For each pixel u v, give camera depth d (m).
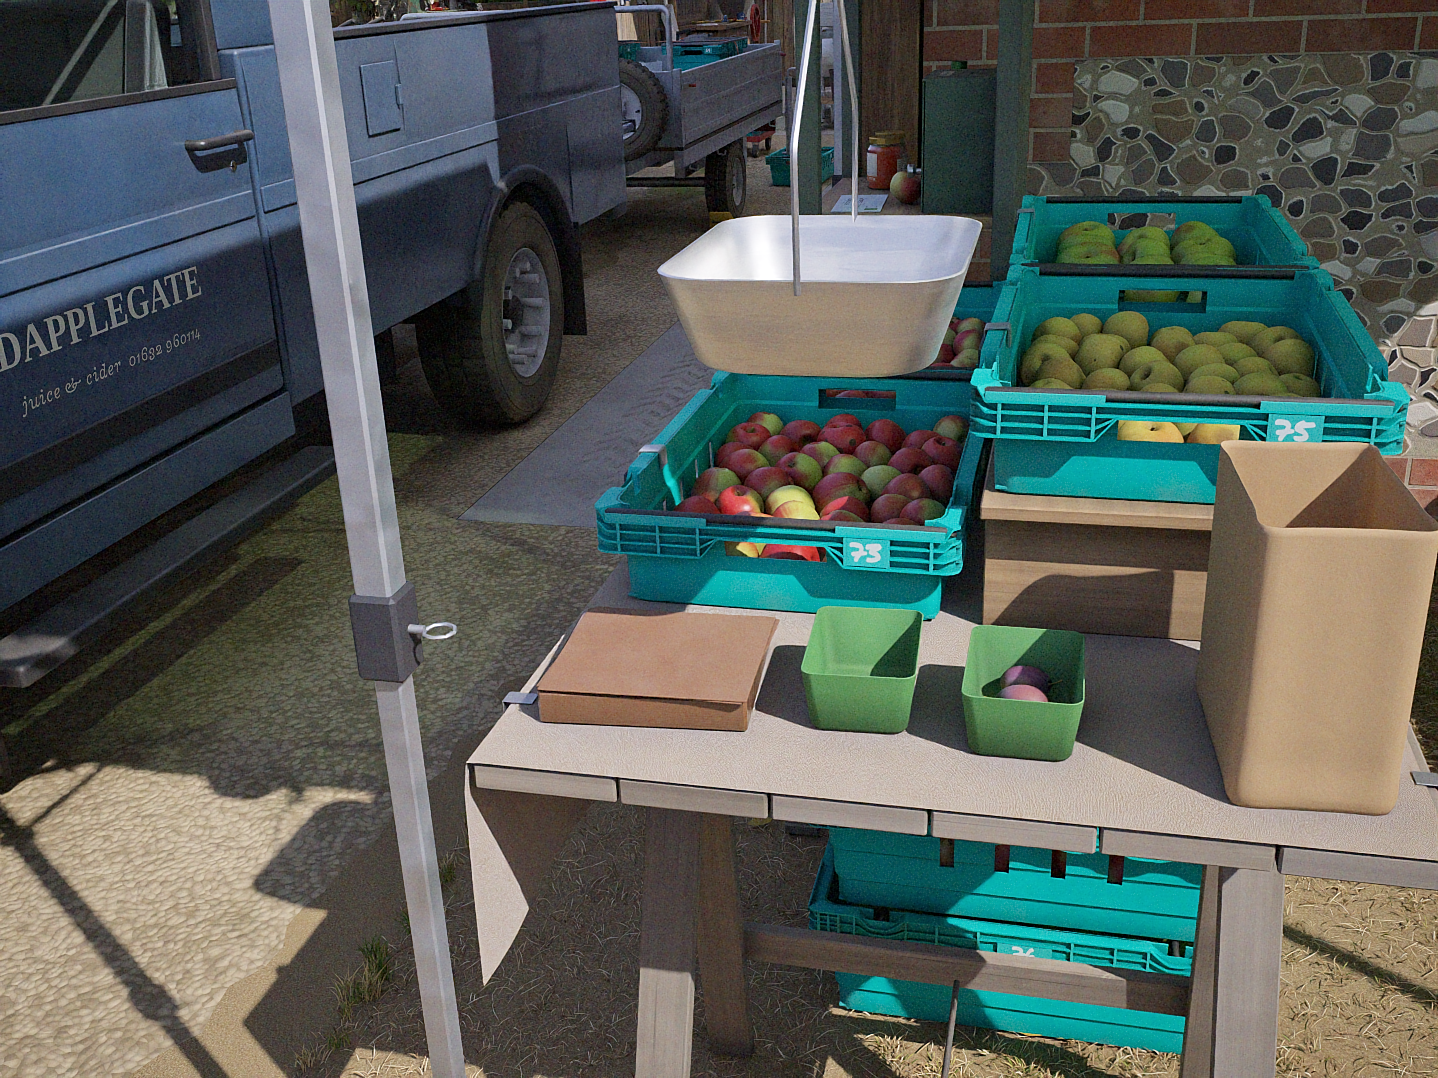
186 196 2.841
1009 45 2.433
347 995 2.120
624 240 7.961
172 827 2.564
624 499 1.571
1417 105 2.997
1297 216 3.136
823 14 12.358
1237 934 1.392
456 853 2.456
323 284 1.020
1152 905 1.852
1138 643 1.438
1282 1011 2.018
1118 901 1.862
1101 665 1.397
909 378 1.983
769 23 17.580
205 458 2.957
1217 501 1.253
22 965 2.215
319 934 2.258
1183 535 1.398
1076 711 1.201
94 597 2.553
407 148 3.755
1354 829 1.123
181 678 3.122
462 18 4.044
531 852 1.484
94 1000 2.132
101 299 2.603
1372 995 2.042
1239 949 1.394
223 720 2.931
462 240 4.142
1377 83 3.000
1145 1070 1.922
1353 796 1.133
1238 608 1.154
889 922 1.931
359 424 1.056
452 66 3.995
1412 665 1.085
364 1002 2.111
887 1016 2.040
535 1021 2.059
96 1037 2.056
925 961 1.789
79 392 2.559
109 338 2.629
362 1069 1.982
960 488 1.547
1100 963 1.870
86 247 2.554
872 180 2.909
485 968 1.371
